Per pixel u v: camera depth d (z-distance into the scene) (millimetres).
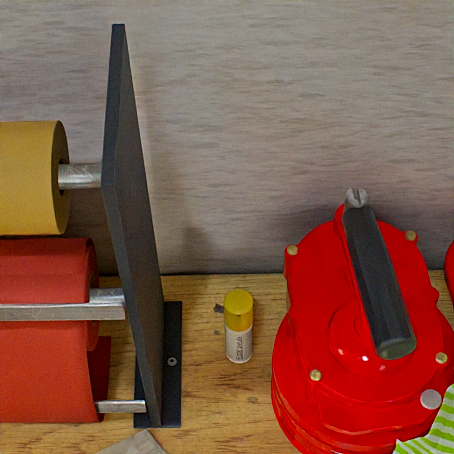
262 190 850
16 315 683
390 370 780
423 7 673
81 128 777
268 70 725
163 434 872
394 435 797
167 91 743
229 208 871
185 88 740
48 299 755
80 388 789
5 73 723
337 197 859
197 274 964
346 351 782
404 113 767
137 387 891
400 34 695
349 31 692
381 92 746
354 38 698
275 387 837
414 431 798
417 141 796
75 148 798
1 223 639
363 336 776
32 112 760
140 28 688
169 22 683
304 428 815
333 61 718
